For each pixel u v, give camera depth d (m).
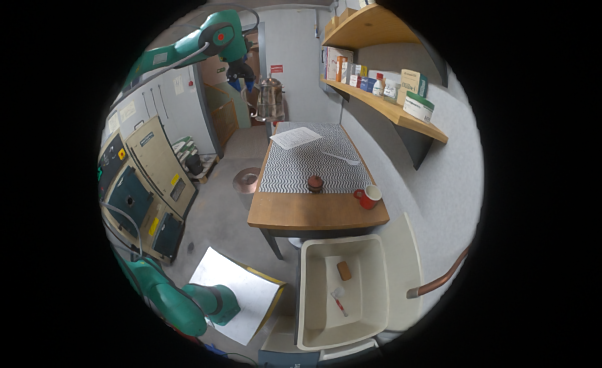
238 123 3.020
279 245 1.160
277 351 0.134
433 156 0.207
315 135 0.861
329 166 0.630
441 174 0.178
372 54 0.365
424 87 0.160
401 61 0.214
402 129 0.213
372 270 0.394
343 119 0.979
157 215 0.801
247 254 1.080
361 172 0.596
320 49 0.891
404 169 0.347
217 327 0.201
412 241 0.245
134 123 0.707
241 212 1.425
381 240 0.418
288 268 0.994
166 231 0.857
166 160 0.995
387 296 0.238
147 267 0.100
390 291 0.245
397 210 0.373
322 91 1.357
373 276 0.370
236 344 0.314
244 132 2.923
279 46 0.965
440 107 0.139
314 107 1.519
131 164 0.495
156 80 0.815
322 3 0.403
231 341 0.333
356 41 0.344
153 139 0.765
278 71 1.201
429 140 0.211
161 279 0.114
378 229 0.483
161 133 0.864
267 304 0.335
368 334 0.128
